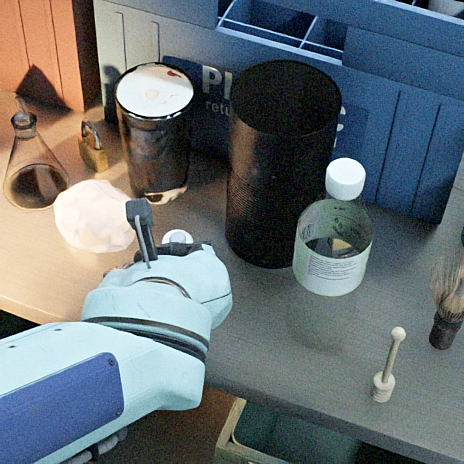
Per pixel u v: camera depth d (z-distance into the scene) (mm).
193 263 747
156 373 563
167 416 1579
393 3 814
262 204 880
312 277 814
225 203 1016
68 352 509
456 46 818
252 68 860
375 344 909
